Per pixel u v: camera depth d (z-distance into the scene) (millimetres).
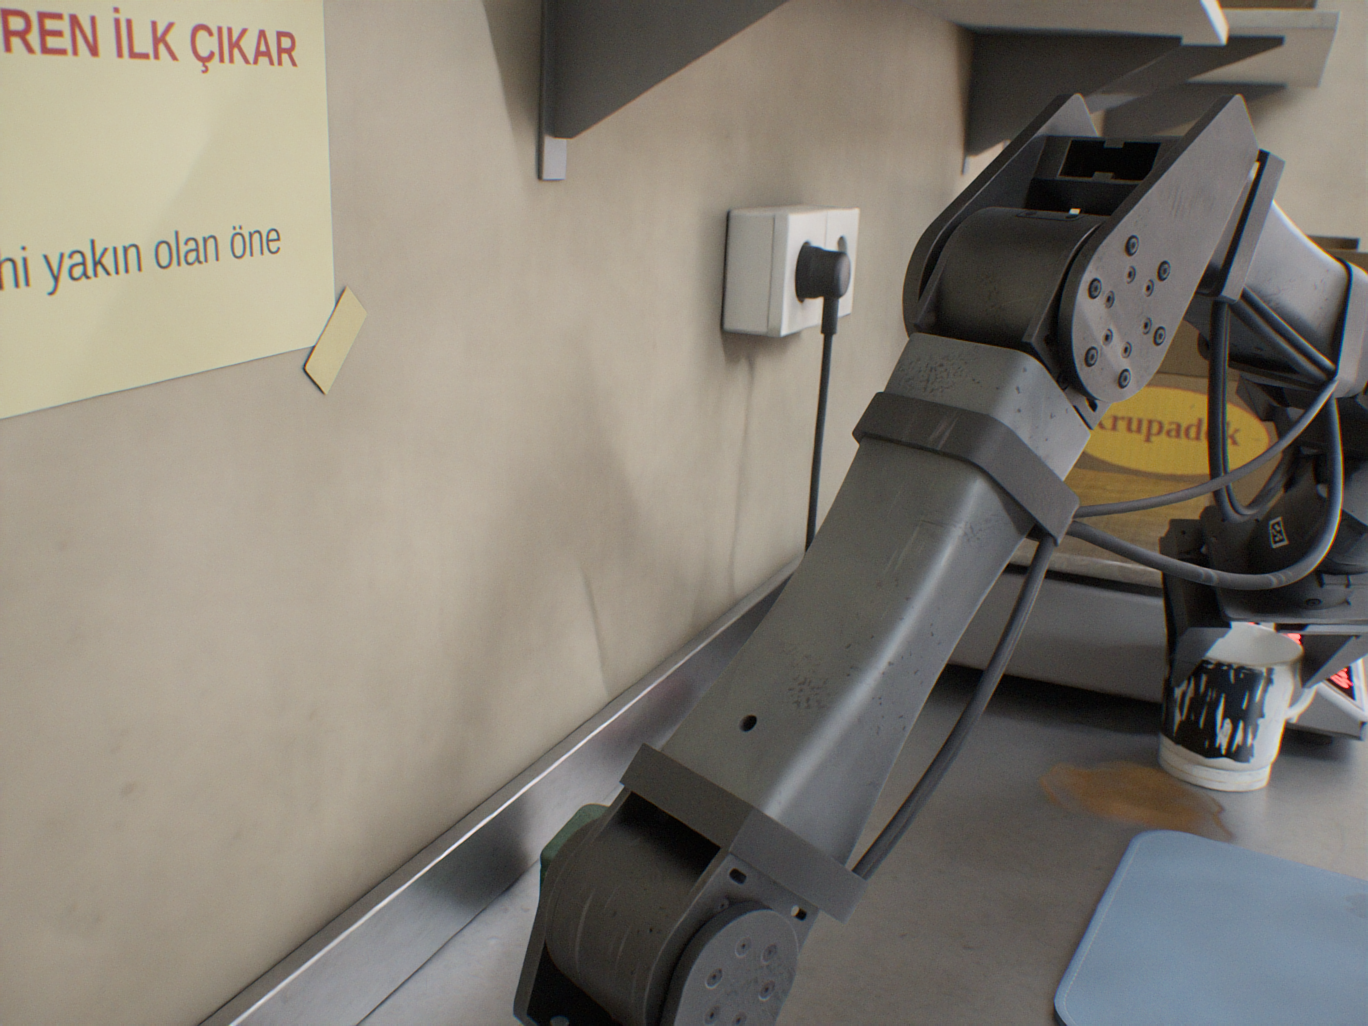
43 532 420
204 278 466
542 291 686
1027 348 469
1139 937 690
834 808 451
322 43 505
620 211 753
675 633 922
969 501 462
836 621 469
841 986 646
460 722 673
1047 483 474
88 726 449
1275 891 740
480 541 665
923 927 698
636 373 804
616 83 649
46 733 433
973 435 461
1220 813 837
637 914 430
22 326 401
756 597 1038
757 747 450
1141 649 963
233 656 510
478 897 687
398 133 557
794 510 1130
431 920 647
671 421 863
